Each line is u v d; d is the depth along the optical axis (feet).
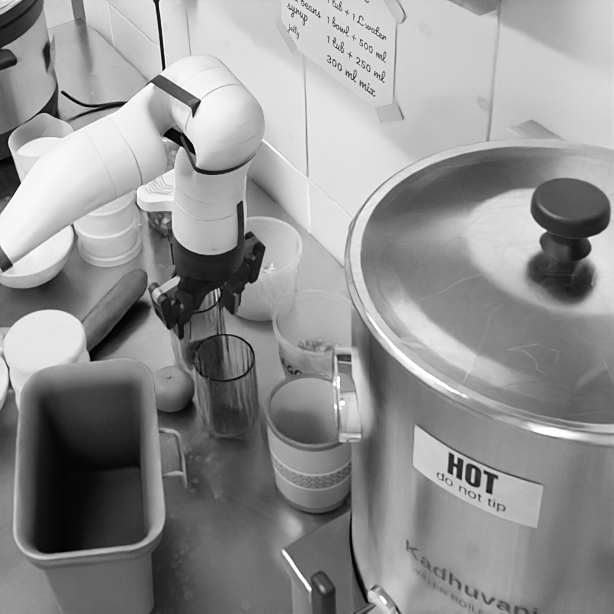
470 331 1.810
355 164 4.021
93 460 3.597
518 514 1.793
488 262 1.917
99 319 4.112
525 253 1.922
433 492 1.909
